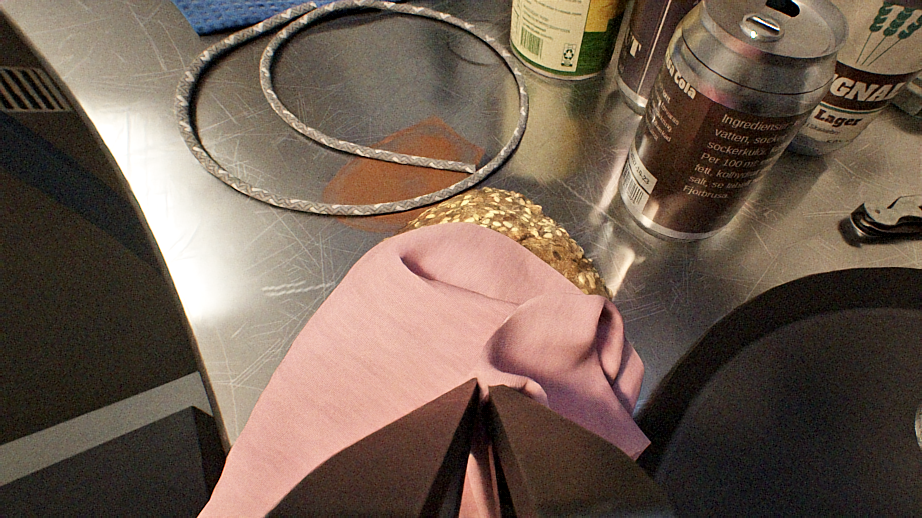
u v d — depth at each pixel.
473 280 0.184
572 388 0.173
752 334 0.232
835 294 0.247
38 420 0.997
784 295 0.235
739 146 0.199
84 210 0.537
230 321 0.209
